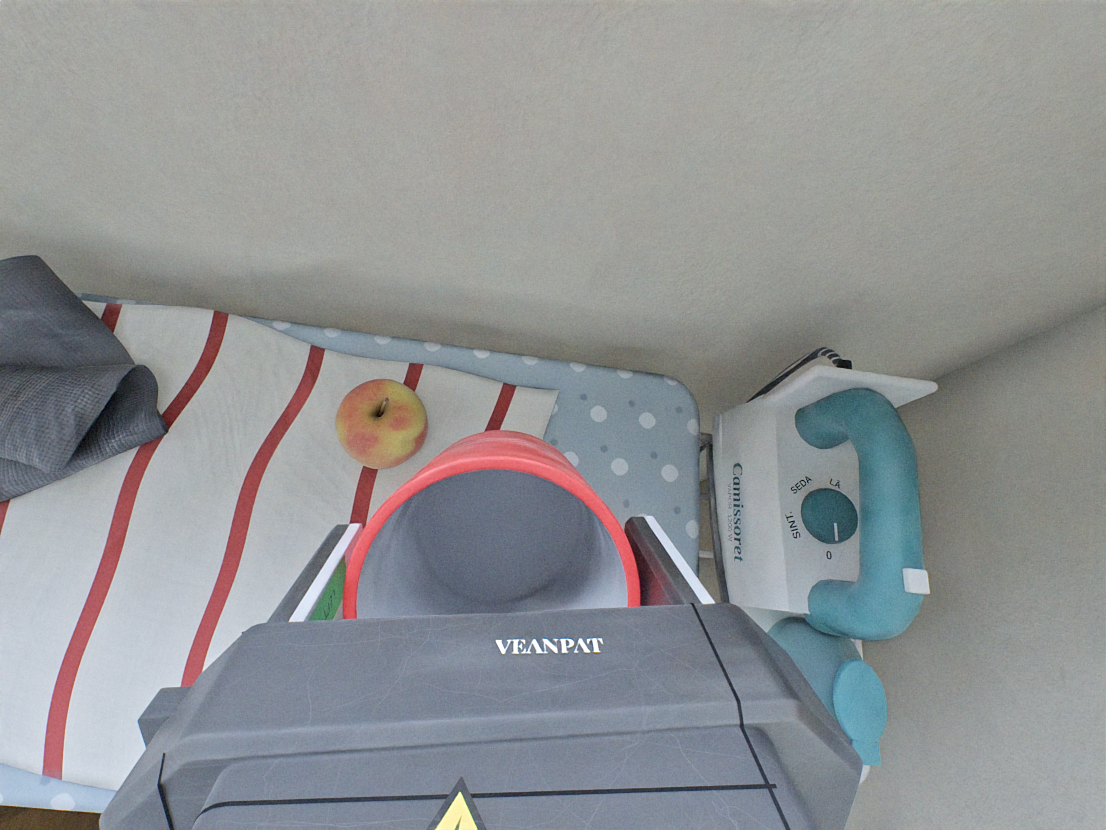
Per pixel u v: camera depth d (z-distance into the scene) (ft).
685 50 0.666
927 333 1.251
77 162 0.995
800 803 0.221
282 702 0.249
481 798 0.217
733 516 1.204
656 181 0.883
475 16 0.654
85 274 1.429
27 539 1.085
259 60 0.746
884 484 0.920
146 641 1.048
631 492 1.254
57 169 1.021
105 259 1.339
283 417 1.222
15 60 0.790
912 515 0.898
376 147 0.878
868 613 0.904
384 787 0.220
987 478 1.278
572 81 0.724
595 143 0.821
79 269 1.406
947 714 1.300
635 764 0.232
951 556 1.349
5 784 0.956
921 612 1.418
